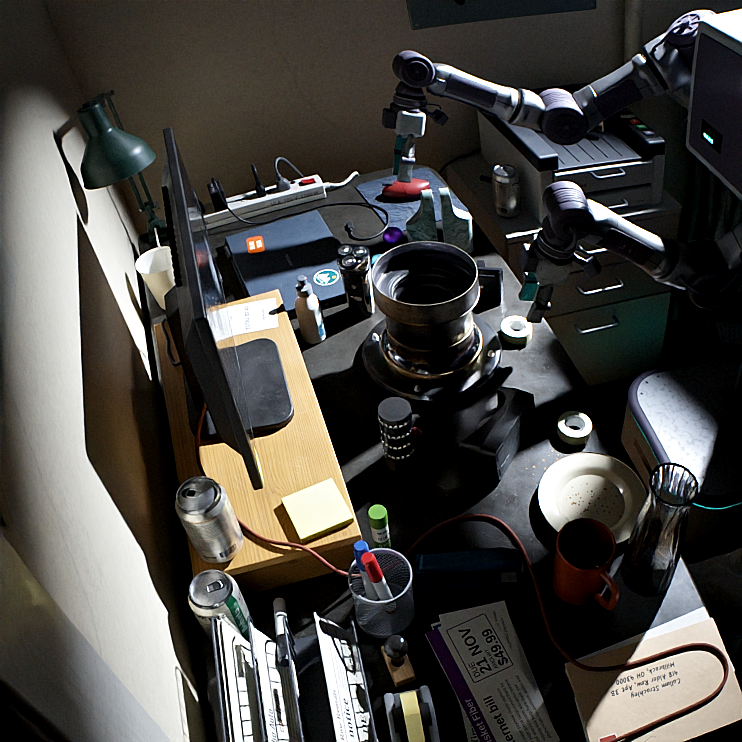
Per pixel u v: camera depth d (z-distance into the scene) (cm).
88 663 64.6
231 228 170.5
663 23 154.7
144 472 118.4
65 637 60.8
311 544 107.8
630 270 173.4
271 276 153.5
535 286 122.4
